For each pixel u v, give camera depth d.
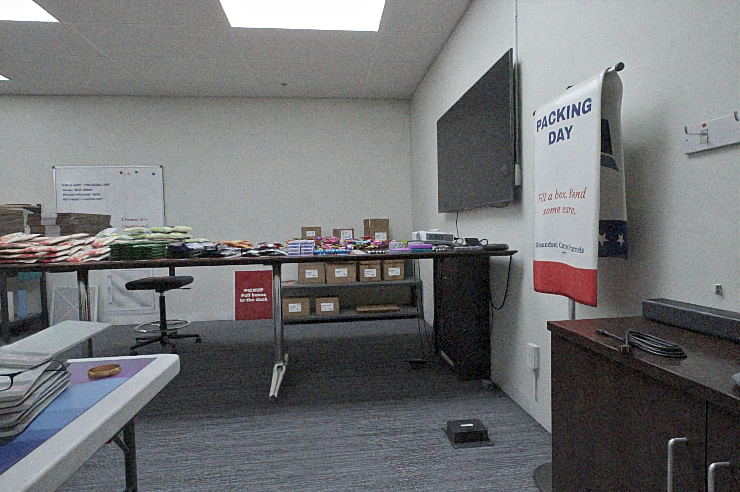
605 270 1.595
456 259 2.696
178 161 4.750
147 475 1.741
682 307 1.106
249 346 3.693
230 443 1.990
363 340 3.797
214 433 2.094
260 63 3.875
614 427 0.976
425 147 4.345
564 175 1.535
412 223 5.090
